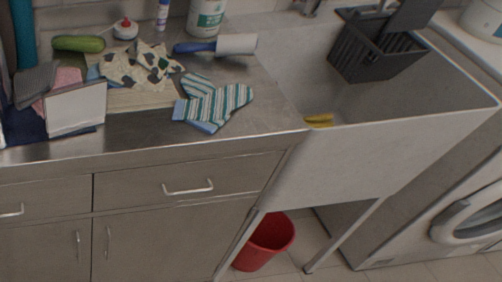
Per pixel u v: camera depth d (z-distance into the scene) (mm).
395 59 1051
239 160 926
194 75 961
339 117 1370
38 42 1091
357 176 1069
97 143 845
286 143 877
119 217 1057
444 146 1002
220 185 999
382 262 1607
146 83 946
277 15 1170
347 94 1337
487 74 1061
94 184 927
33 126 878
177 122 876
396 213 1404
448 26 1161
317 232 1792
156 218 1087
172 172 929
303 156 954
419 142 971
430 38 1201
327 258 1713
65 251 1167
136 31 1073
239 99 901
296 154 955
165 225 1124
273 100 910
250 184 1013
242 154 909
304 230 1801
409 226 1361
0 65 814
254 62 1000
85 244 1150
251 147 872
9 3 880
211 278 1486
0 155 835
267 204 1142
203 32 1059
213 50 998
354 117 1320
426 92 1078
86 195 958
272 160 943
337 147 941
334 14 1161
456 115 898
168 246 1230
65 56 1045
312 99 1355
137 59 927
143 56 931
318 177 1045
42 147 844
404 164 1050
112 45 1068
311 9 1135
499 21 1056
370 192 1158
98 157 833
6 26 867
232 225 1176
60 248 1149
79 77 952
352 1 1203
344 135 904
